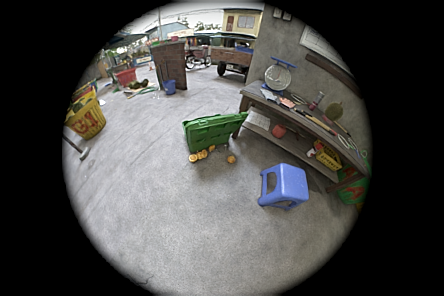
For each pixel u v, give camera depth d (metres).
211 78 2.468
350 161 0.430
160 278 0.306
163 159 0.845
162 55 1.318
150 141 0.949
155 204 0.614
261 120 1.062
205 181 0.774
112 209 0.503
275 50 0.672
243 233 0.564
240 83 2.438
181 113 1.279
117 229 0.430
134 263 0.322
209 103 1.503
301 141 0.950
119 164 0.742
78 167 0.589
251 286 0.318
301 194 0.496
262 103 0.653
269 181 0.820
